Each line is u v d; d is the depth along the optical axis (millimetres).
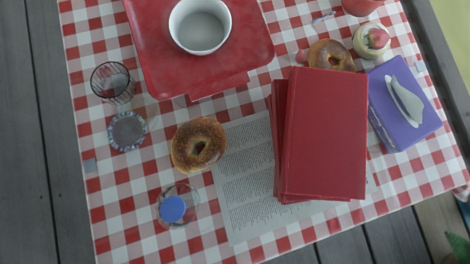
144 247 809
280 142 776
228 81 910
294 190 710
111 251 799
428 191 919
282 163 750
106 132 864
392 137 872
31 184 1459
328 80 781
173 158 850
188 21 957
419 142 952
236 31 969
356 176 732
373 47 955
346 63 965
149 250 808
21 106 1534
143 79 909
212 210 846
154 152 865
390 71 917
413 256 1562
